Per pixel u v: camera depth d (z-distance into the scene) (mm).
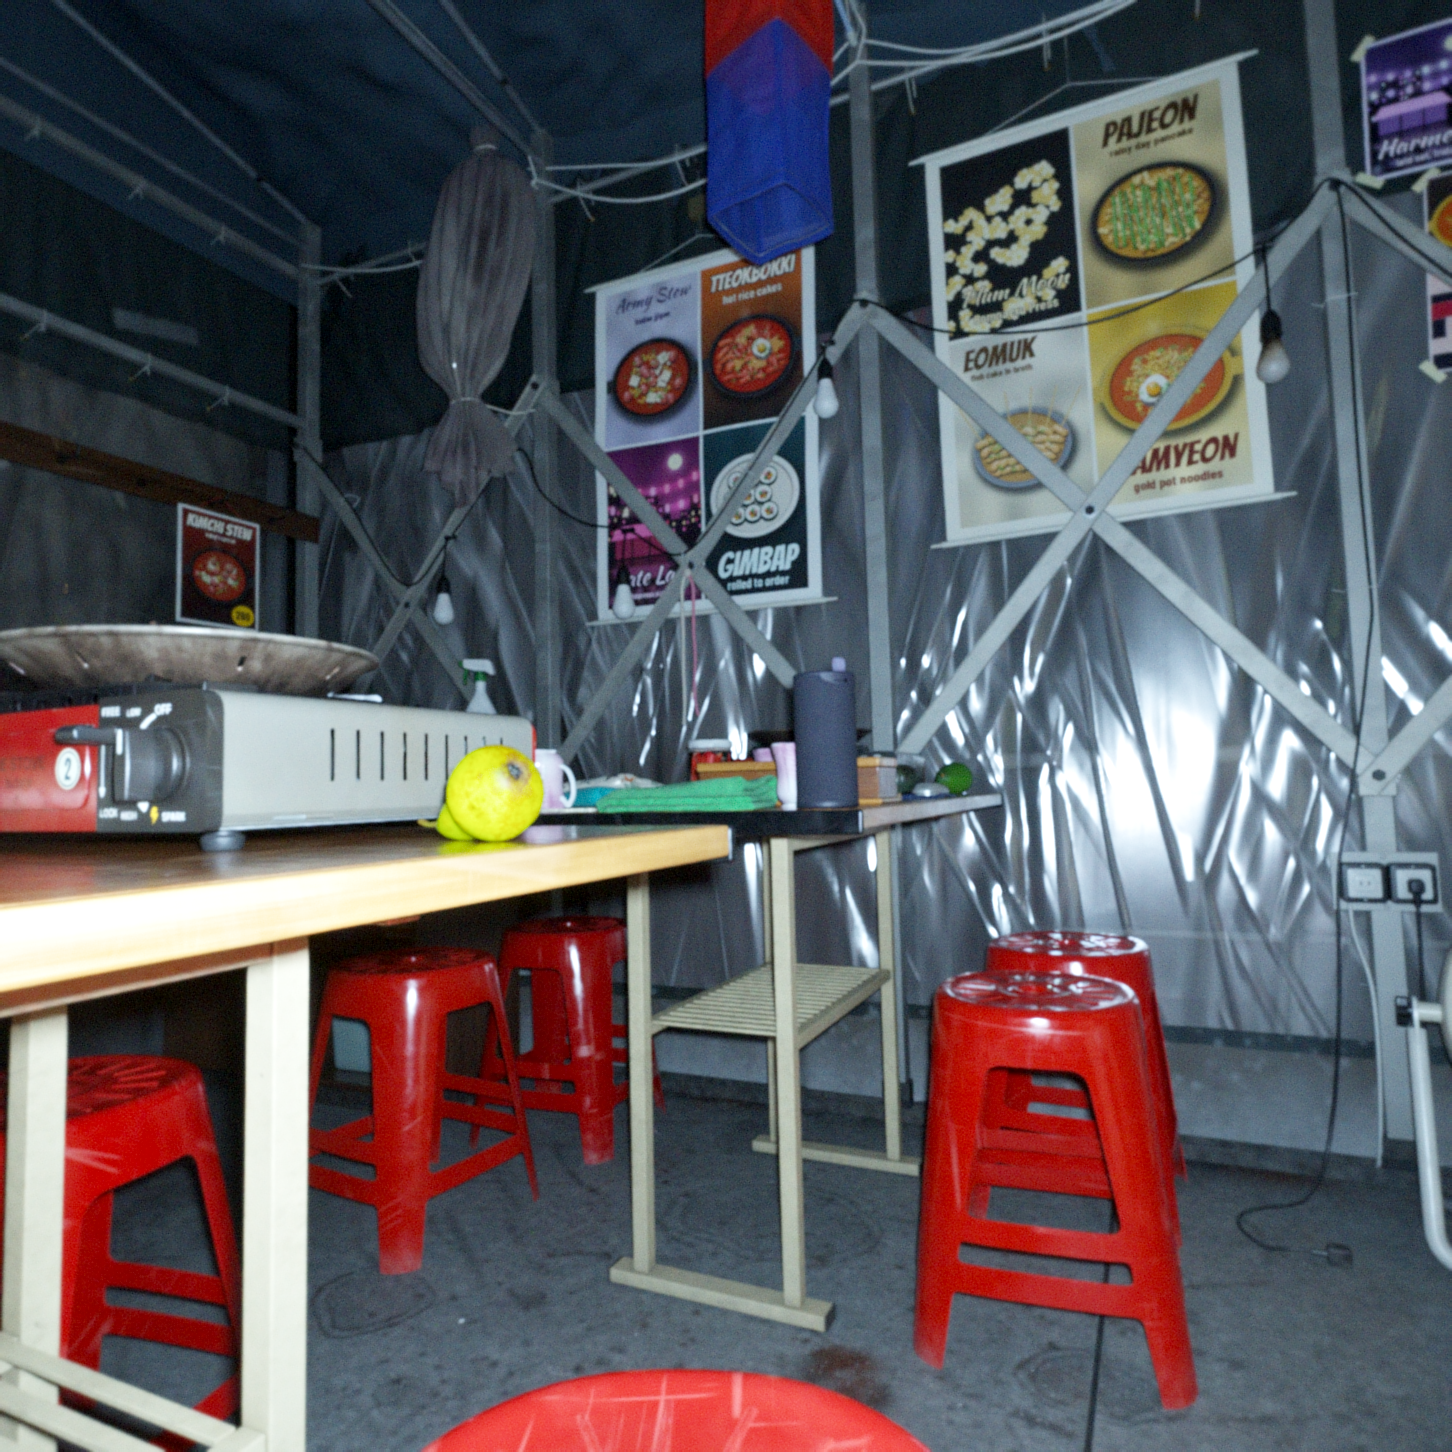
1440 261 1740
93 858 491
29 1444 643
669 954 2745
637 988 1443
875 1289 1397
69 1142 888
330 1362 1251
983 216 2175
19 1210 651
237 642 635
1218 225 1962
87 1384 585
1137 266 2024
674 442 2498
